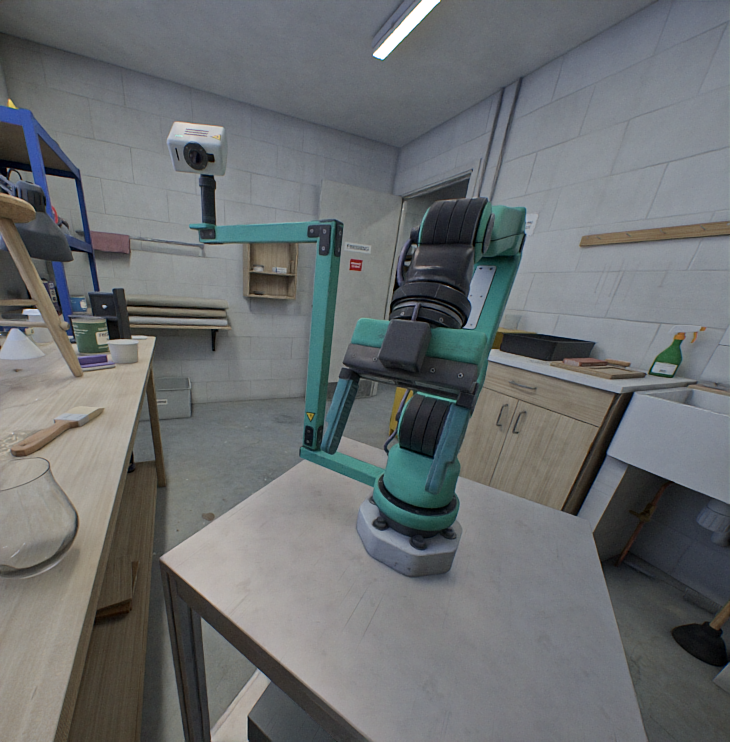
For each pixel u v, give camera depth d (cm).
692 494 141.7
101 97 213.7
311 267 308.7
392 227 306.1
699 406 128.6
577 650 39.6
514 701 34.0
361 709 32.4
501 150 206.5
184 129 53.8
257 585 44.9
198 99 232.2
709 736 93.4
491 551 54.3
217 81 218.9
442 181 254.2
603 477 131.2
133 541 128.7
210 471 205.0
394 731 31.0
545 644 40.0
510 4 146.4
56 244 92.2
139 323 244.6
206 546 50.9
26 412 68.0
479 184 222.7
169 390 266.1
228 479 198.1
